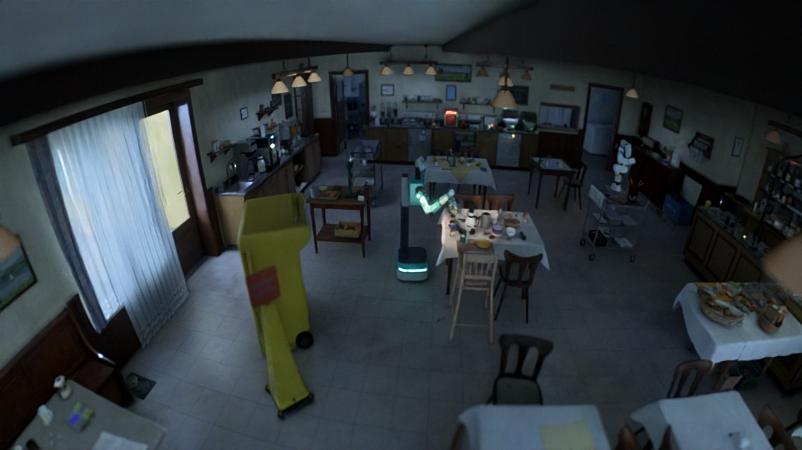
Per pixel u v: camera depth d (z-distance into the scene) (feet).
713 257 11.977
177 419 8.623
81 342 8.215
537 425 5.941
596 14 1.151
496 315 12.217
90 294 8.339
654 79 0.808
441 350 11.179
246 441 8.281
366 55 27.051
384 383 10.110
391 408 9.321
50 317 7.278
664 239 16.525
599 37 1.148
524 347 7.921
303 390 9.228
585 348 10.577
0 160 5.591
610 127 30.106
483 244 11.905
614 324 11.367
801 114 0.321
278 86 16.037
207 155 15.322
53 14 1.054
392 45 24.318
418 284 14.410
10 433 5.326
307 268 15.664
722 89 0.529
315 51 10.131
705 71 0.581
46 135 6.579
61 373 7.341
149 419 8.466
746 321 7.087
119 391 8.483
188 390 9.587
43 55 1.836
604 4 1.072
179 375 10.072
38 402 6.404
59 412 5.599
